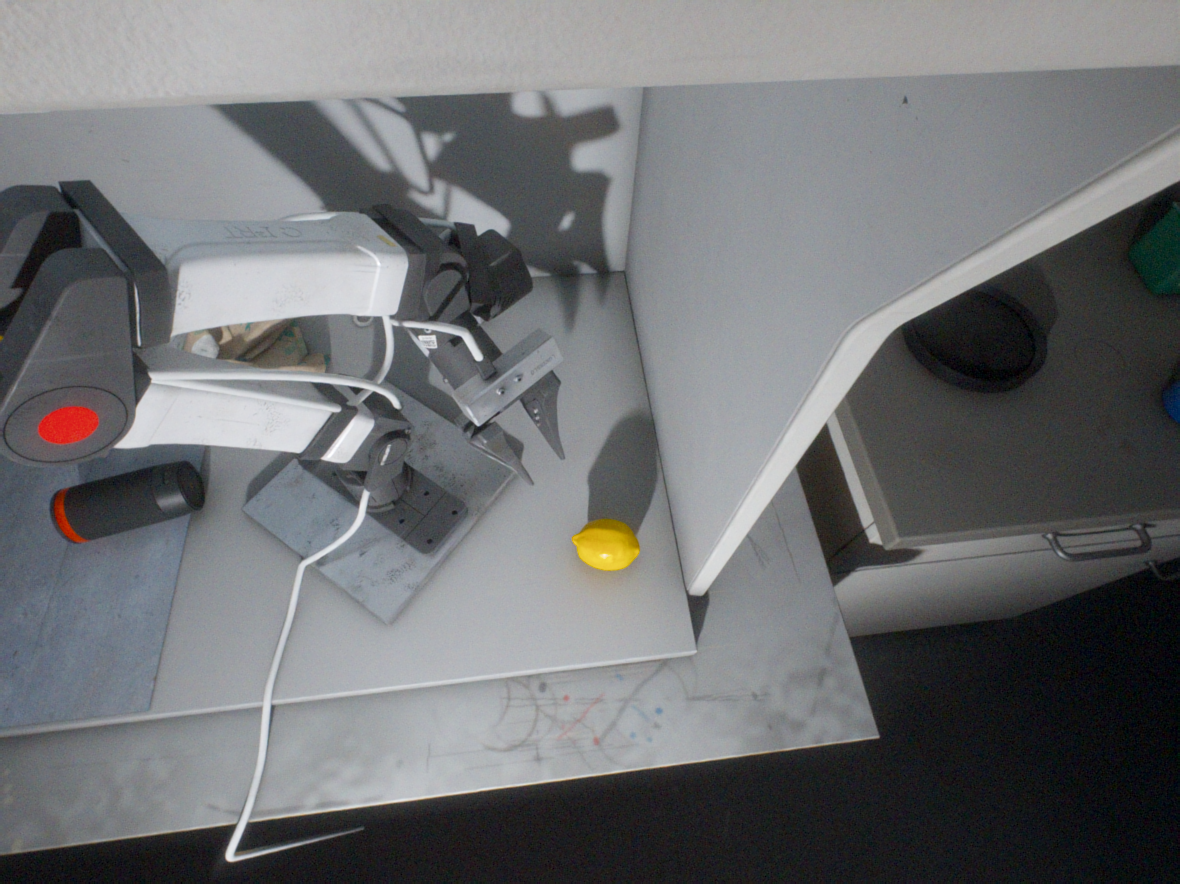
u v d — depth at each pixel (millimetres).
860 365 293
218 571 643
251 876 1250
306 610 626
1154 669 1503
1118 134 141
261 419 456
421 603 633
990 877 1286
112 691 582
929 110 204
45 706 574
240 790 568
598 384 773
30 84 89
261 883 1245
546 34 91
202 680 591
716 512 505
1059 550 810
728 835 1309
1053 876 1290
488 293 523
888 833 1319
